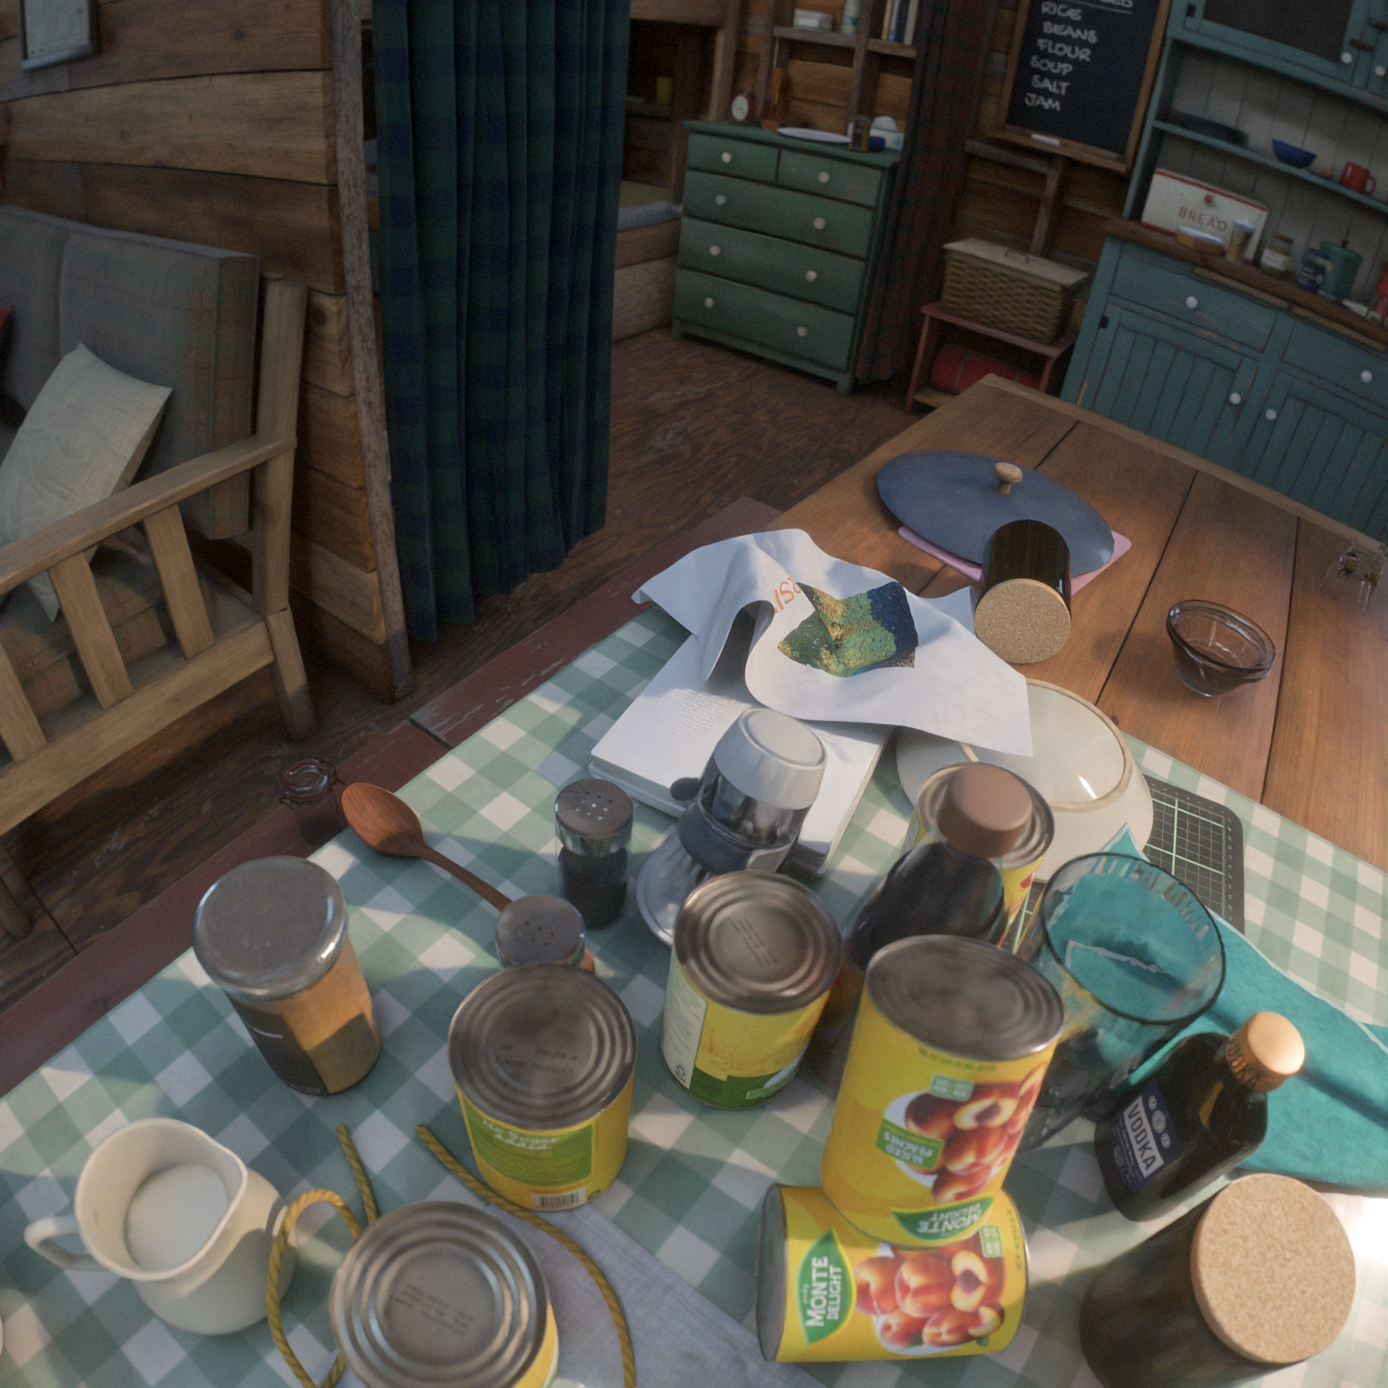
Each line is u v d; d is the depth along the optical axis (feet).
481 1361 0.801
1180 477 3.588
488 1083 1.053
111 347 4.209
